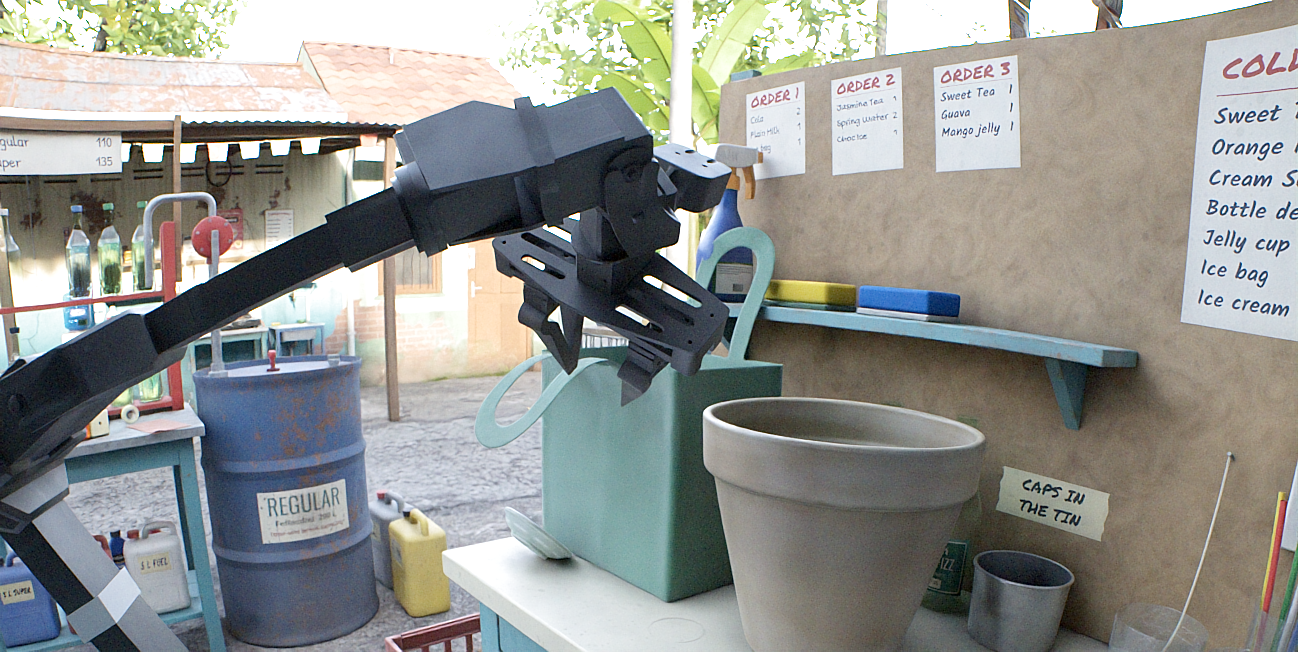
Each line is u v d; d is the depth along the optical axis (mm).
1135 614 683
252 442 2108
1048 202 670
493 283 8745
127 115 5531
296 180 6892
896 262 832
